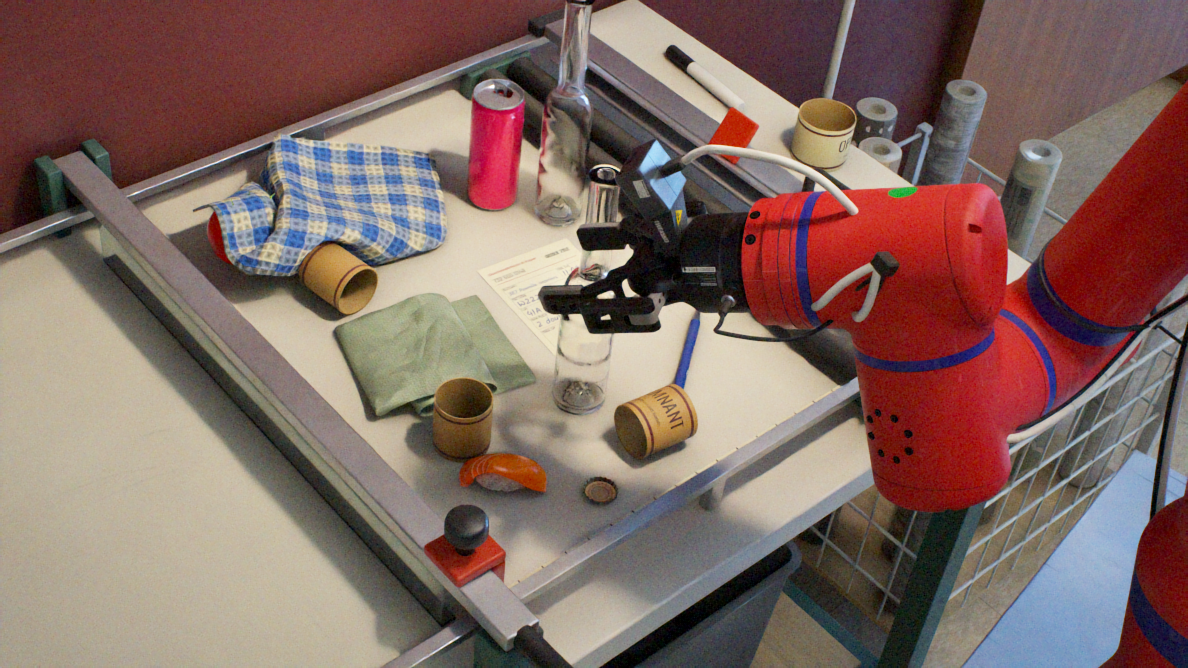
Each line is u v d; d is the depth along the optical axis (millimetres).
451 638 1210
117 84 1562
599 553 1288
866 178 1764
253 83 1676
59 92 1522
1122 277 1110
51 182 1526
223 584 1283
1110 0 3018
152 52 1567
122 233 1474
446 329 1488
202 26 1590
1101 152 3431
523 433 1434
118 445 1382
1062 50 2839
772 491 1409
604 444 1433
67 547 1297
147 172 1650
